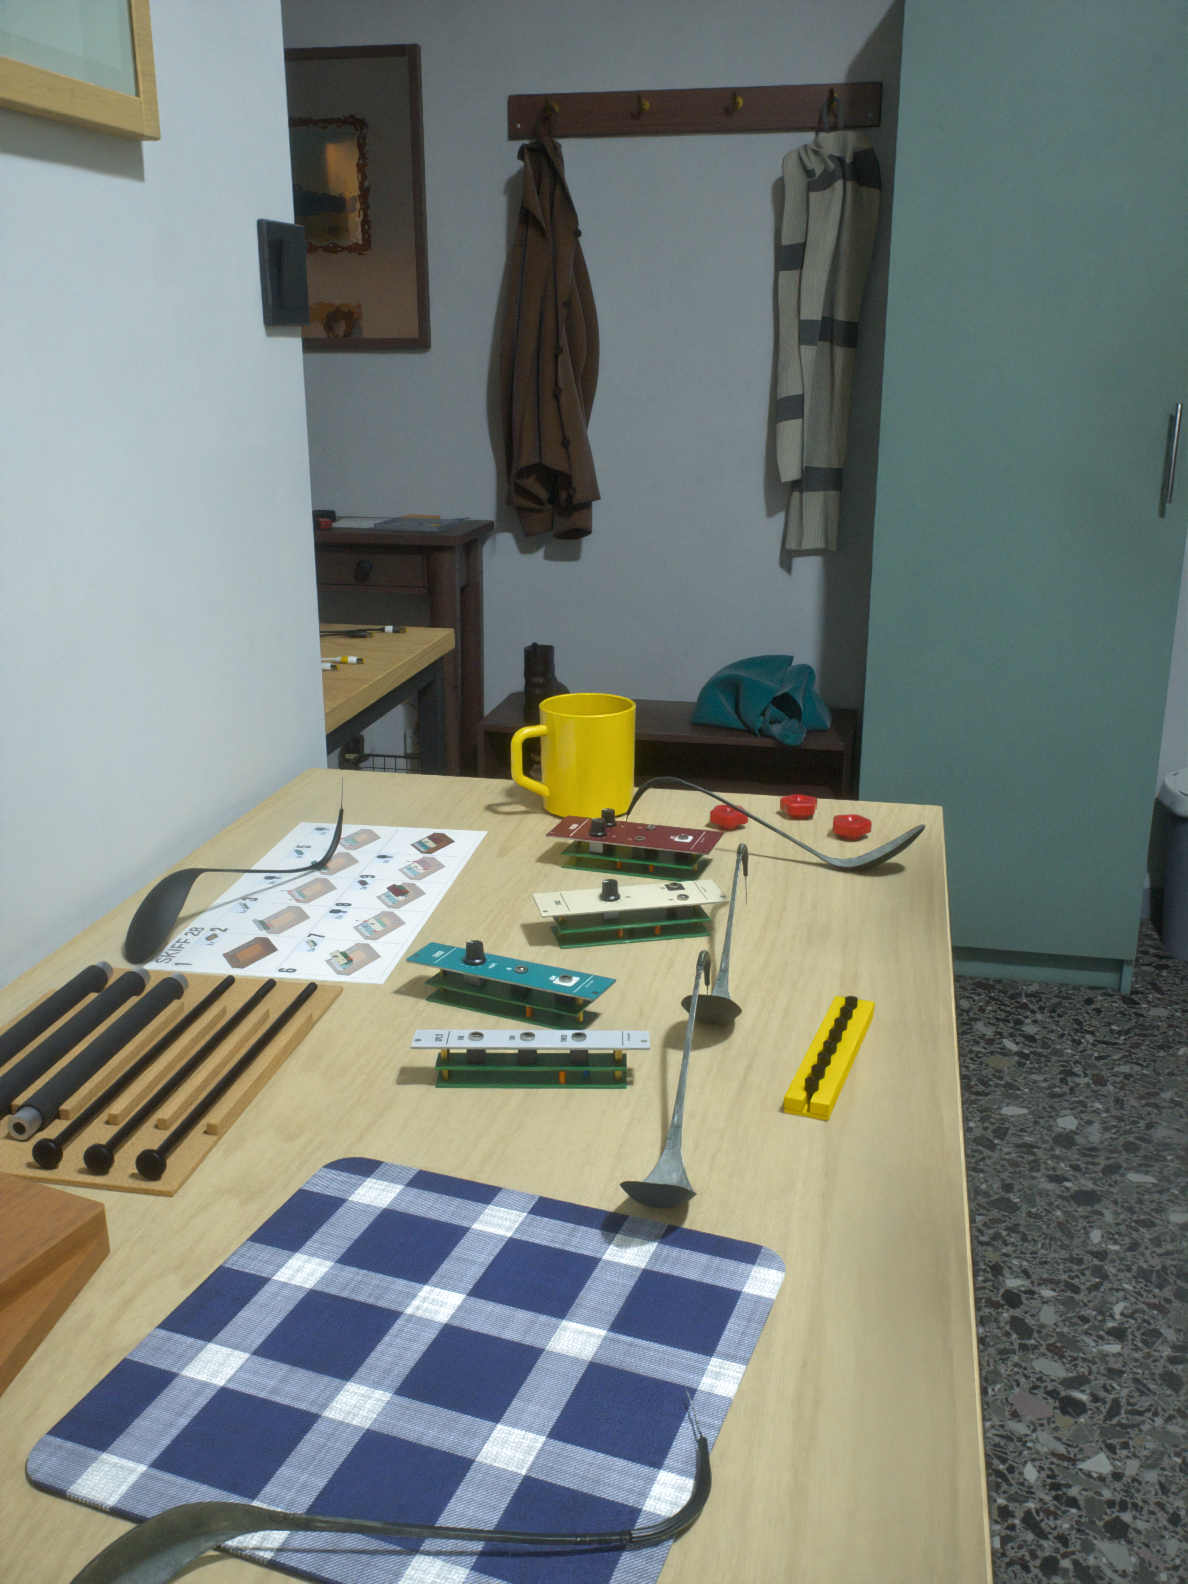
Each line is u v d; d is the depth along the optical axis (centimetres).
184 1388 56.1
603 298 310.5
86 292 98.5
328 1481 51.5
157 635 110.6
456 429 325.3
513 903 104.4
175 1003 86.4
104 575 102.8
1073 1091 251.3
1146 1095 250.0
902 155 250.0
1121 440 256.3
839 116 284.3
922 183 250.6
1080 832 278.4
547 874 110.0
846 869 111.0
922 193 251.1
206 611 118.2
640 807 125.5
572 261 300.6
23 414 92.3
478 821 122.0
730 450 314.5
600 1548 48.7
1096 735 272.4
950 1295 61.8
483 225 311.1
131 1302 61.5
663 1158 71.0
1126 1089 251.9
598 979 85.9
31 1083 77.0
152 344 107.4
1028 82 242.9
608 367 314.5
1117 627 265.8
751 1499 51.1
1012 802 279.3
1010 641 270.4
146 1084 77.1
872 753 282.0
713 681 308.7
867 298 299.8
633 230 305.2
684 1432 53.8
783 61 290.0
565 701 125.7
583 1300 61.1
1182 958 304.2
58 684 97.9
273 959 94.9
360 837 117.9
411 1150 72.8
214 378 117.2
